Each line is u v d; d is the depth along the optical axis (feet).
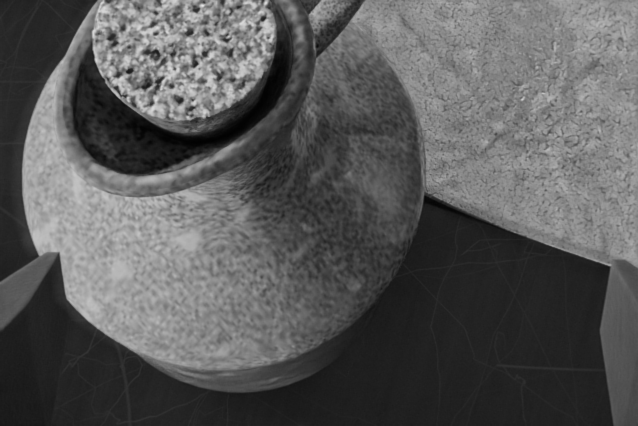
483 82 1.236
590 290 1.188
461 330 1.179
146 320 0.831
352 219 0.828
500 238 1.202
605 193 1.206
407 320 1.182
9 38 1.260
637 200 1.203
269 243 0.802
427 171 1.202
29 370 0.373
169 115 0.585
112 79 0.590
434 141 1.219
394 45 1.246
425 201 1.212
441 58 1.243
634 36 1.246
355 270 0.837
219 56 0.592
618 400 0.386
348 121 0.834
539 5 1.257
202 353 0.837
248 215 0.779
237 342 0.831
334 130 0.821
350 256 0.832
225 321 0.824
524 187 1.208
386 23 1.253
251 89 0.588
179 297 0.819
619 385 0.385
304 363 0.991
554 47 1.245
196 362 0.845
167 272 0.813
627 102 1.230
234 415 1.160
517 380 1.166
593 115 1.227
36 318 0.380
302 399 1.163
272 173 0.755
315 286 0.826
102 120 0.651
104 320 0.845
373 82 0.868
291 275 0.817
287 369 0.984
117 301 0.833
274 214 0.790
